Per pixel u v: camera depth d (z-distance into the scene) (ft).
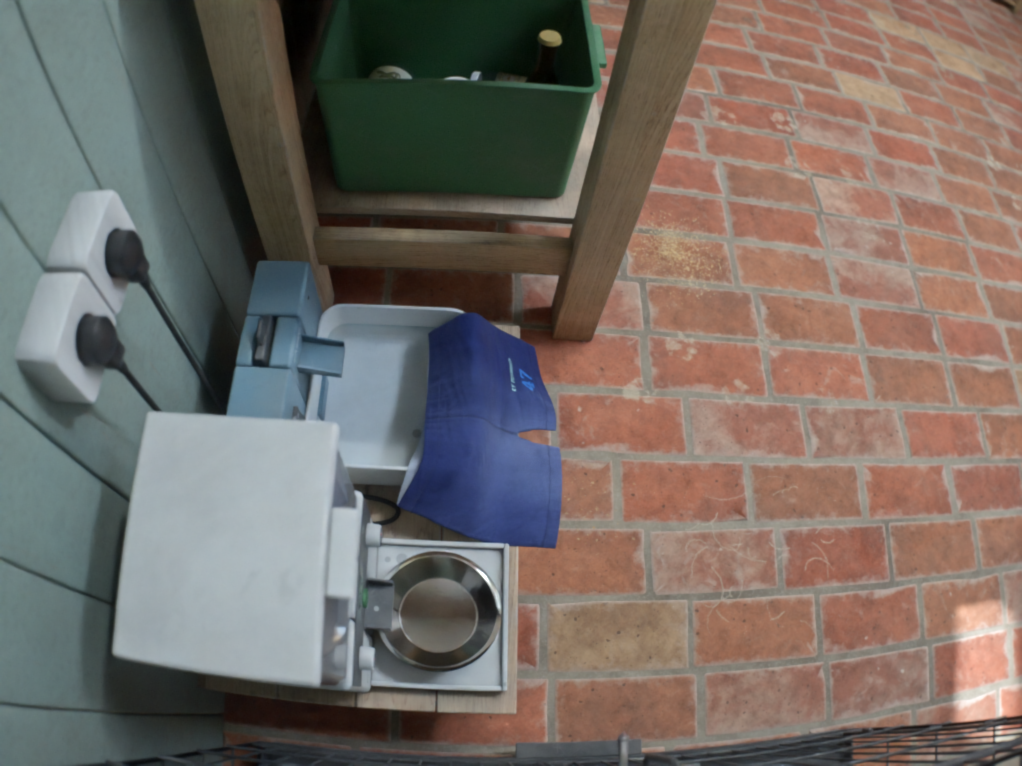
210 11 1.942
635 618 3.393
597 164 2.783
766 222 4.562
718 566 3.536
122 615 1.534
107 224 1.619
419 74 3.623
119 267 1.651
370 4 3.166
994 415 4.093
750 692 3.255
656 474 3.728
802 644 3.374
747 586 3.499
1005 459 3.959
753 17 5.744
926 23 6.386
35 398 1.511
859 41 5.860
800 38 5.693
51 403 1.596
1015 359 4.324
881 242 4.622
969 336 4.355
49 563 1.564
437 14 3.251
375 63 3.534
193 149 2.461
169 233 2.344
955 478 3.860
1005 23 7.026
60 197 1.538
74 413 1.731
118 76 1.726
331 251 3.383
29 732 1.326
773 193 4.693
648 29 2.069
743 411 3.930
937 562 3.614
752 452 3.826
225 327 3.116
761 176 4.755
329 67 2.884
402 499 2.805
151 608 1.553
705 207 4.560
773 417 3.930
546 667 3.265
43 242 1.486
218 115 2.674
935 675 3.311
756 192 4.676
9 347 1.373
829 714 3.215
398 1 3.161
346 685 2.080
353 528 1.705
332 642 1.948
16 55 1.176
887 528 3.694
